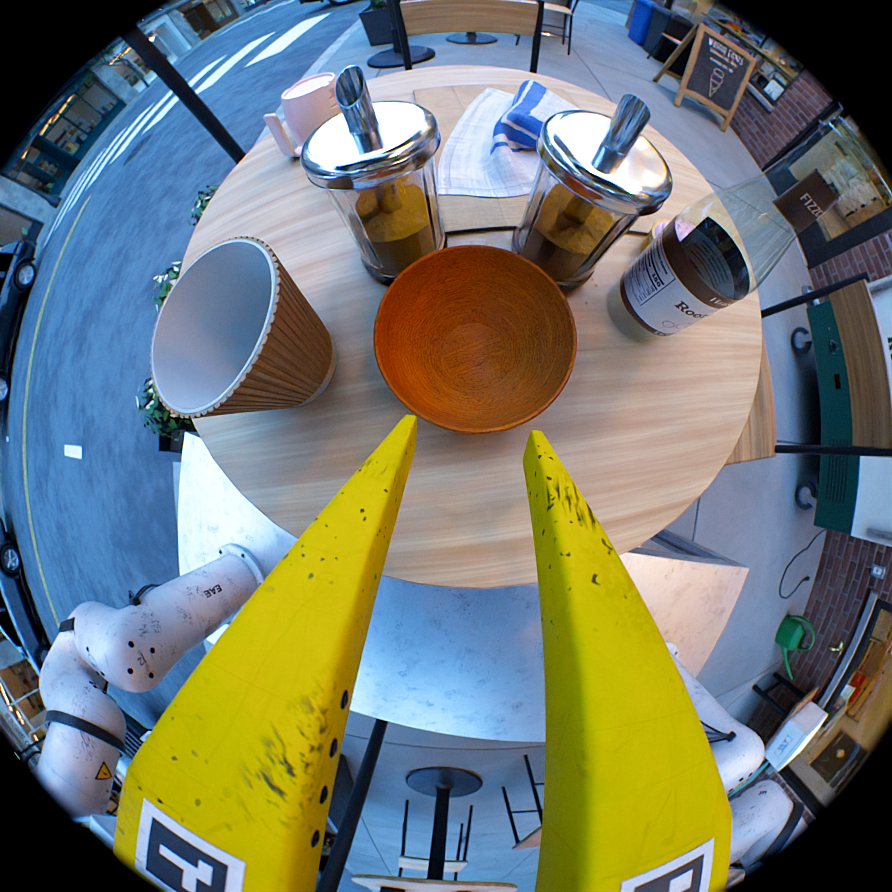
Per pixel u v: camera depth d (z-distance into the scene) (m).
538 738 0.401
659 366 0.211
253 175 0.230
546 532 0.069
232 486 0.421
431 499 0.225
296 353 0.151
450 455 0.223
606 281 0.212
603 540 0.061
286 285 0.125
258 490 0.234
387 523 0.069
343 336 0.226
